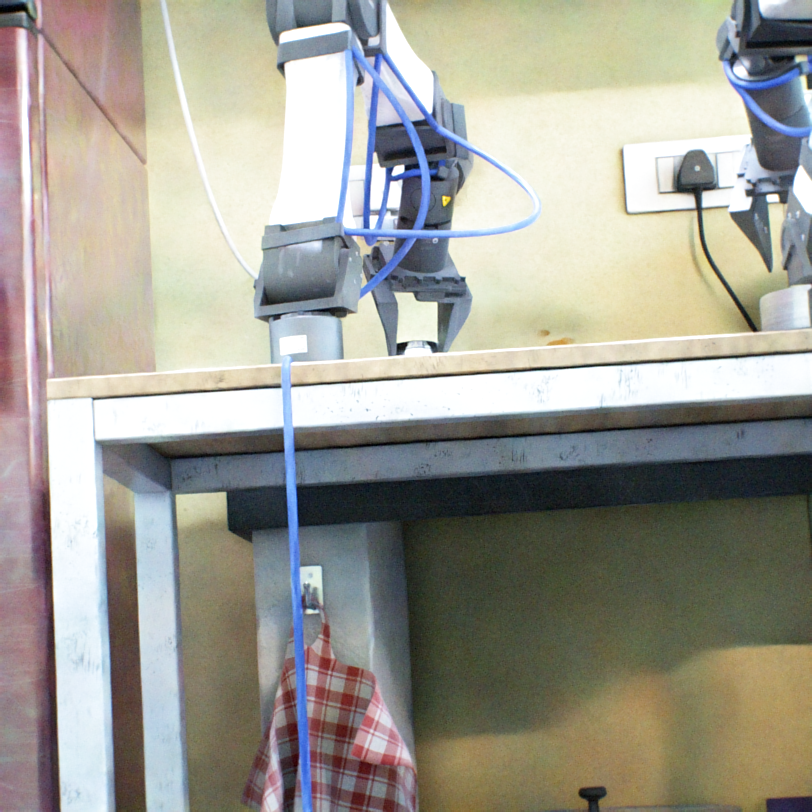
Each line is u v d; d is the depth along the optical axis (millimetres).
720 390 1589
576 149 2650
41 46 2077
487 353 1600
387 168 2210
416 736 2565
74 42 2224
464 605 2583
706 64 2652
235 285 2660
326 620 2057
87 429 1607
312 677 2034
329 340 1789
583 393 1594
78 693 1579
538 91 2664
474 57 2676
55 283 2062
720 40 2038
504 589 2582
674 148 2631
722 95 2645
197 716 2589
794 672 2541
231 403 1606
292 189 1846
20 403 1961
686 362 1594
